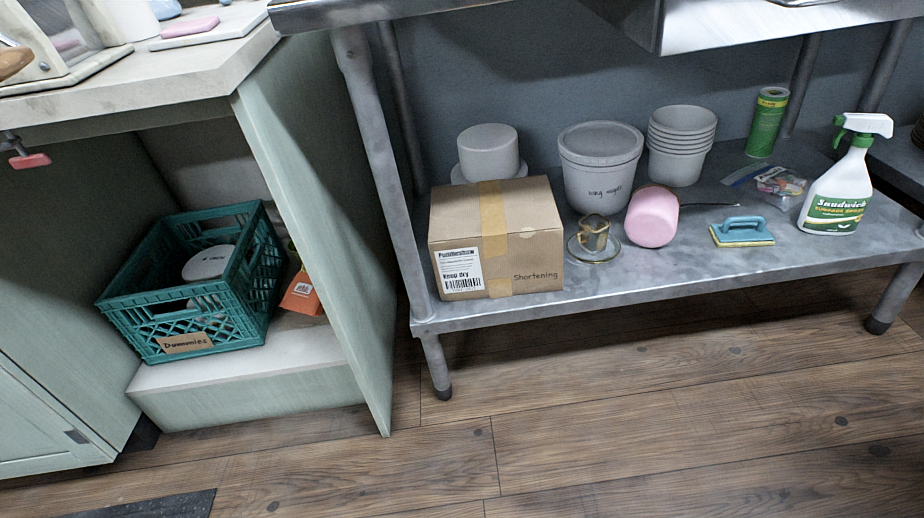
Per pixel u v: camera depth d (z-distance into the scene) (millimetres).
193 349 1085
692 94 1337
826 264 944
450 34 1182
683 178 1193
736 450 957
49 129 645
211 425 1157
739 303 1258
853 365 1073
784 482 899
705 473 929
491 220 913
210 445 1118
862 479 886
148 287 1137
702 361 1131
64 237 962
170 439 1145
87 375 966
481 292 967
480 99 1291
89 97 523
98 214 1060
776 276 953
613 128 1146
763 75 1321
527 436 1036
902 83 1374
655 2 624
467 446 1036
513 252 902
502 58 1229
